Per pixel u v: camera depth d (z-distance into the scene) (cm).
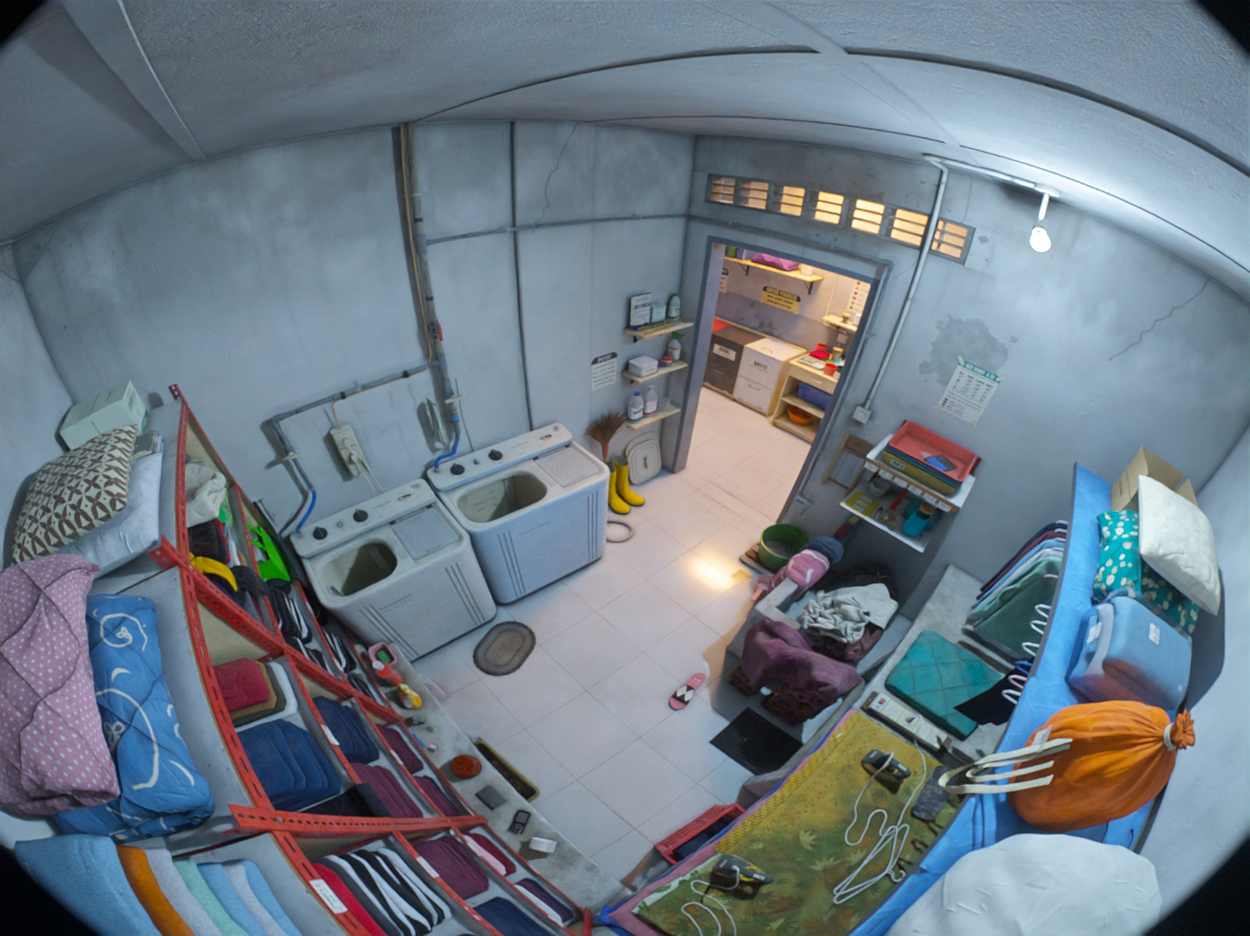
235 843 24.1
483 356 207.3
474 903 65.4
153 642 42.0
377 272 149.7
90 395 90.3
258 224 108.1
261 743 59.7
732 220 216.3
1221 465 78.1
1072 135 31.7
